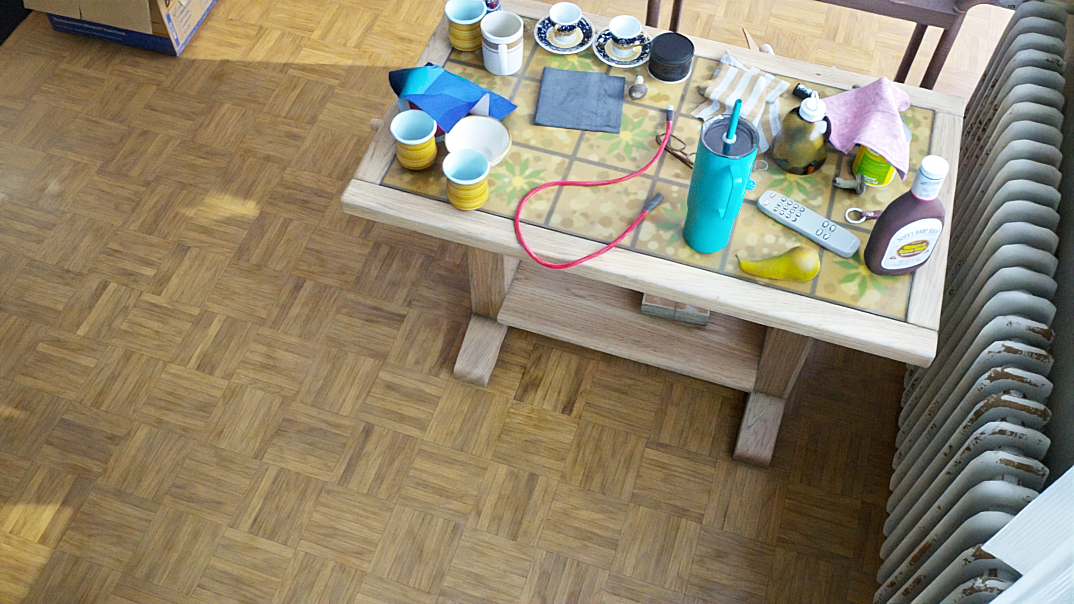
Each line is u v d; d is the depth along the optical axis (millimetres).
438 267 2532
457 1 1976
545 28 2043
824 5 3097
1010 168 1801
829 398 2337
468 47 1987
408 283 2504
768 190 1824
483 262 2185
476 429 2283
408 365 2374
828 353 2405
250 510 2170
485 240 1762
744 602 2071
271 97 2853
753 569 2110
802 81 1979
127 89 2866
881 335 1653
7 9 3043
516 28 1955
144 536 2135
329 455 2244
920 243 1650
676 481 2218
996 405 1532
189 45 2968
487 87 1960
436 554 2121
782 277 1691
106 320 2434
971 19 3071
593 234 1764
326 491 2196
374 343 2406
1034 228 1705
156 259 2536
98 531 2139
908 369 2145
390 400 2322
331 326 2431
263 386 2338
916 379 2056
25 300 2463
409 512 2172
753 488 2211
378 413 2303
